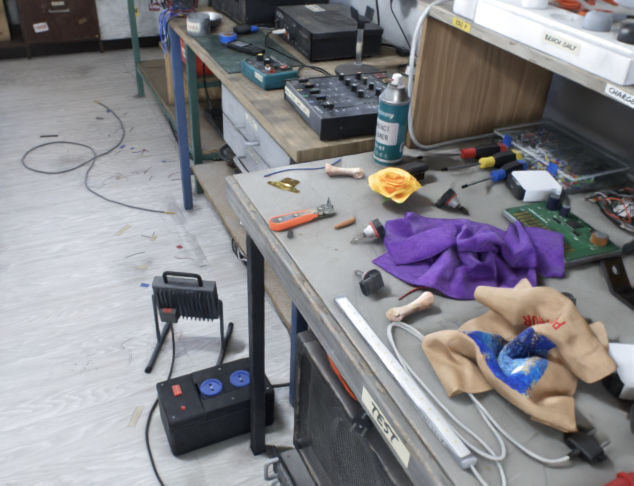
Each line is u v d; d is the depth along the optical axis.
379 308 0.887
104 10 4.106
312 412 1.264
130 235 2.439
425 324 0.863
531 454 0.683
